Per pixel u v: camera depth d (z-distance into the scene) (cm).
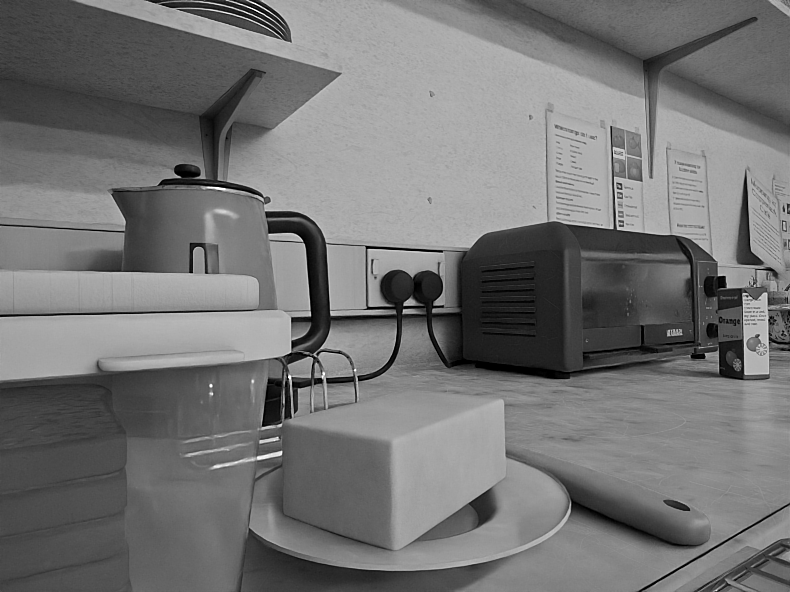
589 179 113.9
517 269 74.1
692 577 19.7
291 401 33.9
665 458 34.2
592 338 70.9
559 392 59.6
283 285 68.5
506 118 100.0
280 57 51.9
